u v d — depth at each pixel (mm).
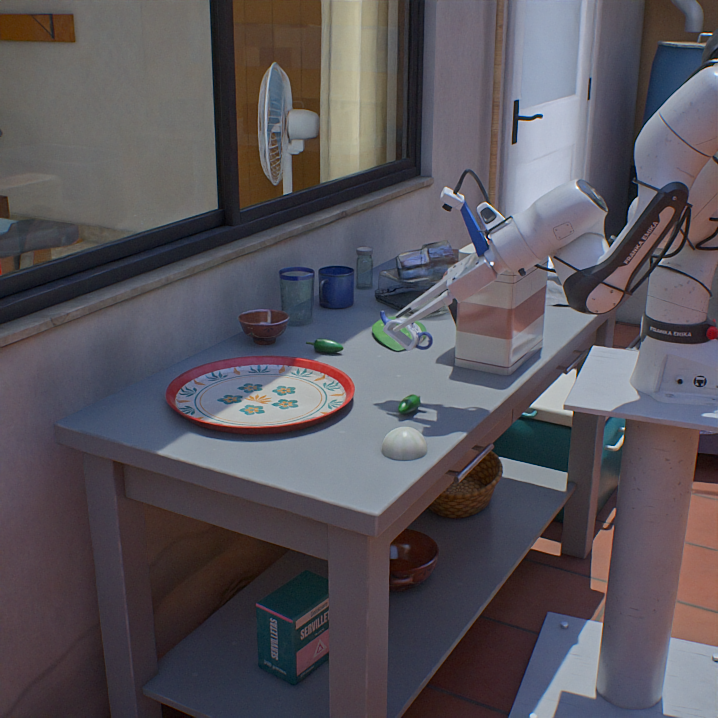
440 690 2189
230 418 1684
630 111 4734
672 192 1510
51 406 1738
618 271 1573
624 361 2039
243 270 2175
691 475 1940
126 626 1793
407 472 1510
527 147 3593
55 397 1742
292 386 1818
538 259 1624
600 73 4208
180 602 2186
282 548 2540
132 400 1765
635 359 2051
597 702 2132
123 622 1793
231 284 2145
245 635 2014
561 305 2293
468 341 1899
